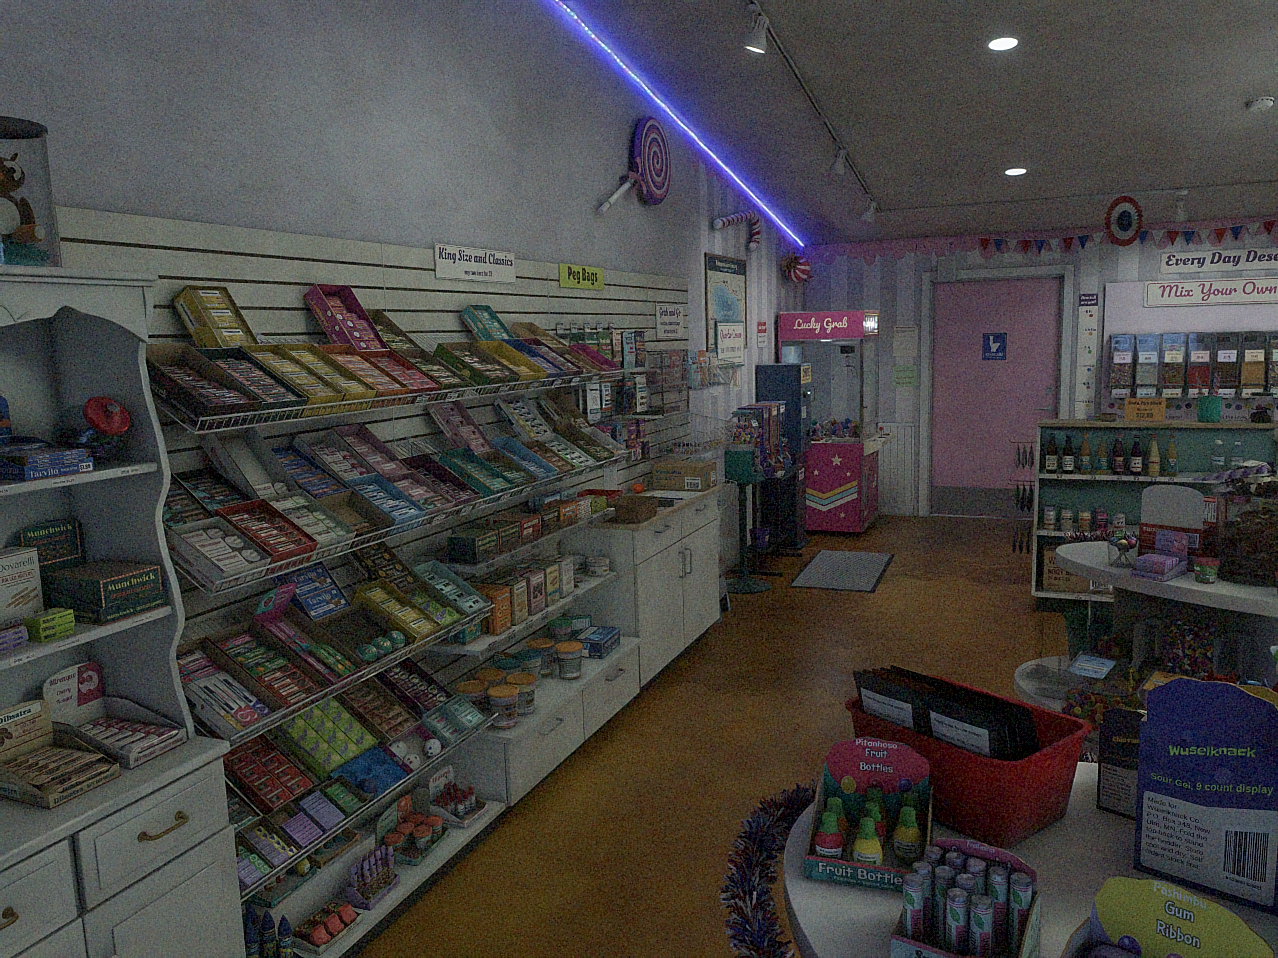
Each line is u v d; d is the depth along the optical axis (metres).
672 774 3.935
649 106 5.617
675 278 6.034
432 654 3.716
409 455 3.460
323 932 2.728
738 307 7.298
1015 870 1.088
